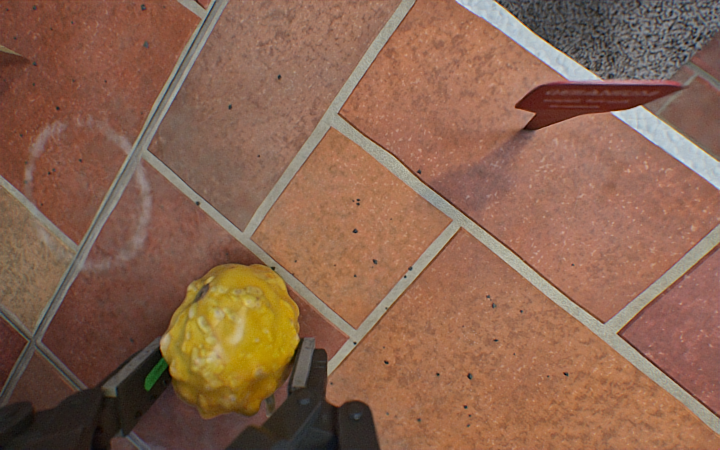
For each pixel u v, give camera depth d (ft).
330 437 0.334
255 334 0.416
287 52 0.679
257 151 0.722
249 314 0.414
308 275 0.734
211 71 0.720
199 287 0.457
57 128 0.830
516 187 0.618
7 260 0.928
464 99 0.618
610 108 0.422
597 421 0.642
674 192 0.566
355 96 0.661
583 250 0.608
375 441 0.307
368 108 0.658
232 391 0.408
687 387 0.600
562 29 2.272
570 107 0.430
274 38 0.681
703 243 0.569
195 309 0.413
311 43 0.666
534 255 0.627
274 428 0.319
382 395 0.733
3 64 0.841
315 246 0.721
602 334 0.623
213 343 0.394
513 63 0.593
